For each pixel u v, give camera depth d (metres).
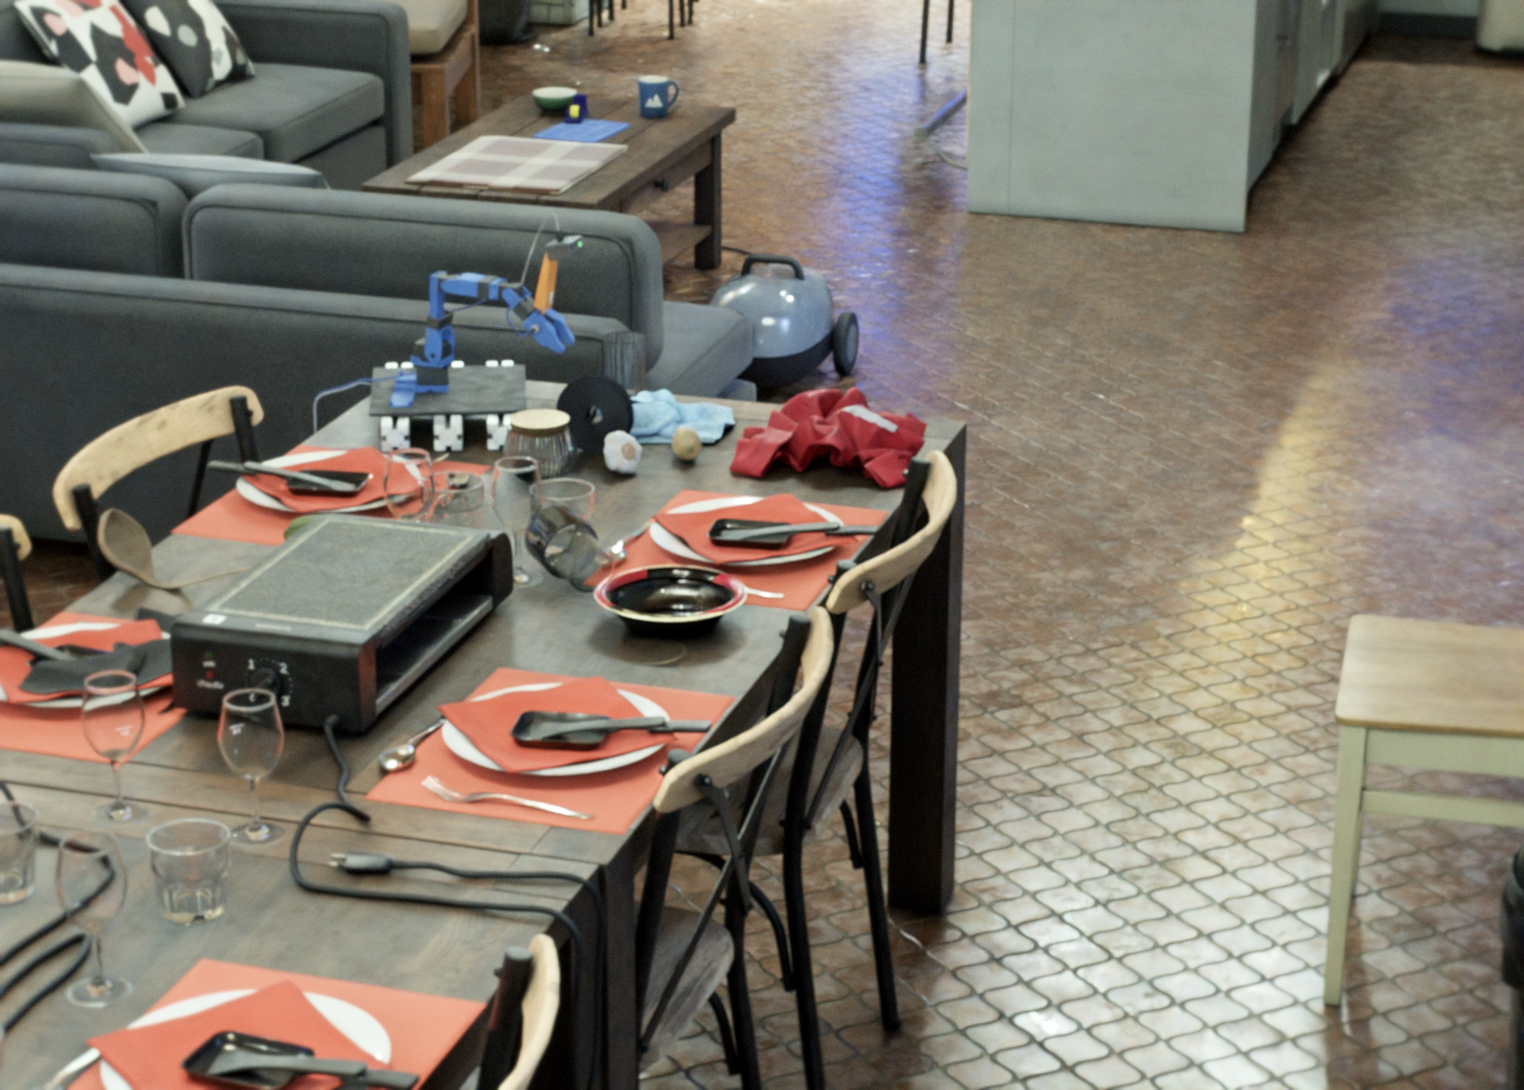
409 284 6.119
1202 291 8.398
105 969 3.146
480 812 3.490
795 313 7.429
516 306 4.681
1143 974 4.799
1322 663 5.962
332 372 6.058
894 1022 4.627
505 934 3.217
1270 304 8.284
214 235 6.228
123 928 3.229
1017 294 8.369
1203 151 8.927
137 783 3.564
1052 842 5.232
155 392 6.189
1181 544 6.576
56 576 6.392
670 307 6.693
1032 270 8.597
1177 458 7.097
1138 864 5.155
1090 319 8.146
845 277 8.526
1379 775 5.484
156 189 6.308
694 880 5.098
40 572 6.412
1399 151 9.926
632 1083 3.538
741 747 3.447
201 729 3.705
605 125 8.311
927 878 4.975
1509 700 4.610
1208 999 4.724
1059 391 7.566
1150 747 5.596
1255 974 4.799
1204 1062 4.550
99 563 4.276
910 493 4.362
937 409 7.433
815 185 9.503
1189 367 7.755
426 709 3.762
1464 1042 4.604
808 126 10.251
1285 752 5.576
